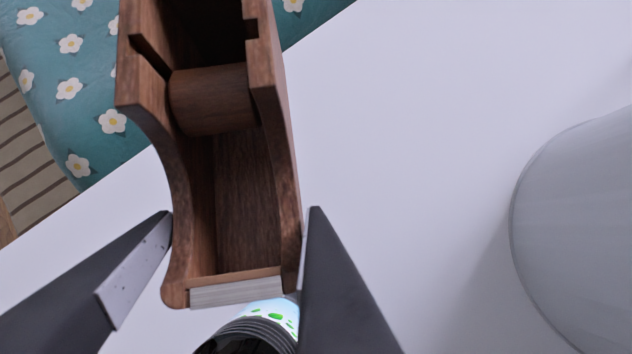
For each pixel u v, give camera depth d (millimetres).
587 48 327
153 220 112
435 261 302
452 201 311
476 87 330
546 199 255
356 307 70
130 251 97
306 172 329
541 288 266
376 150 327
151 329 314
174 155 112
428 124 327
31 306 76
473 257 299
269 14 104
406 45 346
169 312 315
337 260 86
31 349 66
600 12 333
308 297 74
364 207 317
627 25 328
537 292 275
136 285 96
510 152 314
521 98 324
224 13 129
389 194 317
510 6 344
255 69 92
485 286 294
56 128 522
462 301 293
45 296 79
